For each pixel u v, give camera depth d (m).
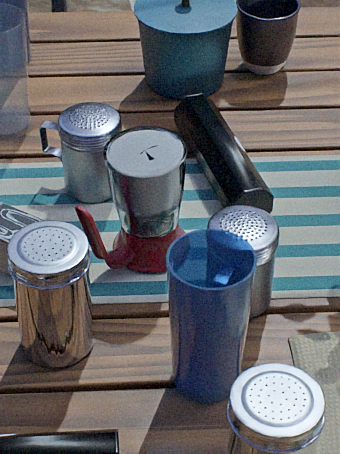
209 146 1.105
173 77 1.233
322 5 3.015
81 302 0.870
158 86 1.257
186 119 1.155
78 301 0.866
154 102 1.254
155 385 0.901
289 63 1.329
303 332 0.946
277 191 1.112
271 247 0.903
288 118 1.227
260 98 1.262
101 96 1.264
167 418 0.866
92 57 1.339
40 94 1.267
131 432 0.854
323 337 0.937
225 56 1.250
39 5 3.007
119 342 0.935
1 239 0.973
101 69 1.315
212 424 0.861
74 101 1.255
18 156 1.169
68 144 1.044
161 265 1.001
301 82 1.292
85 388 0.899
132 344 0.933
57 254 0.843
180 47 1.197
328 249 1.037
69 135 1.035
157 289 0.989
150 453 0.837
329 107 1.254
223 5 1.228
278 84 1.288
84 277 0.859
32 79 1.295
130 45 1.364
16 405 0.876
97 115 1.053
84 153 1.045
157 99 1.259
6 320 0.964
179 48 1.198
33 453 0.777
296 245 1.041
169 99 1.259
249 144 1.184
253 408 0.716
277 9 1.305
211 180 1.091
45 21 1.415
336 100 1.259
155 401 0.880
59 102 1.253
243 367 0.912
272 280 0.948
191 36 1.185
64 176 1.092
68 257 0.841
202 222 1.070
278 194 1.108
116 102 1.254
